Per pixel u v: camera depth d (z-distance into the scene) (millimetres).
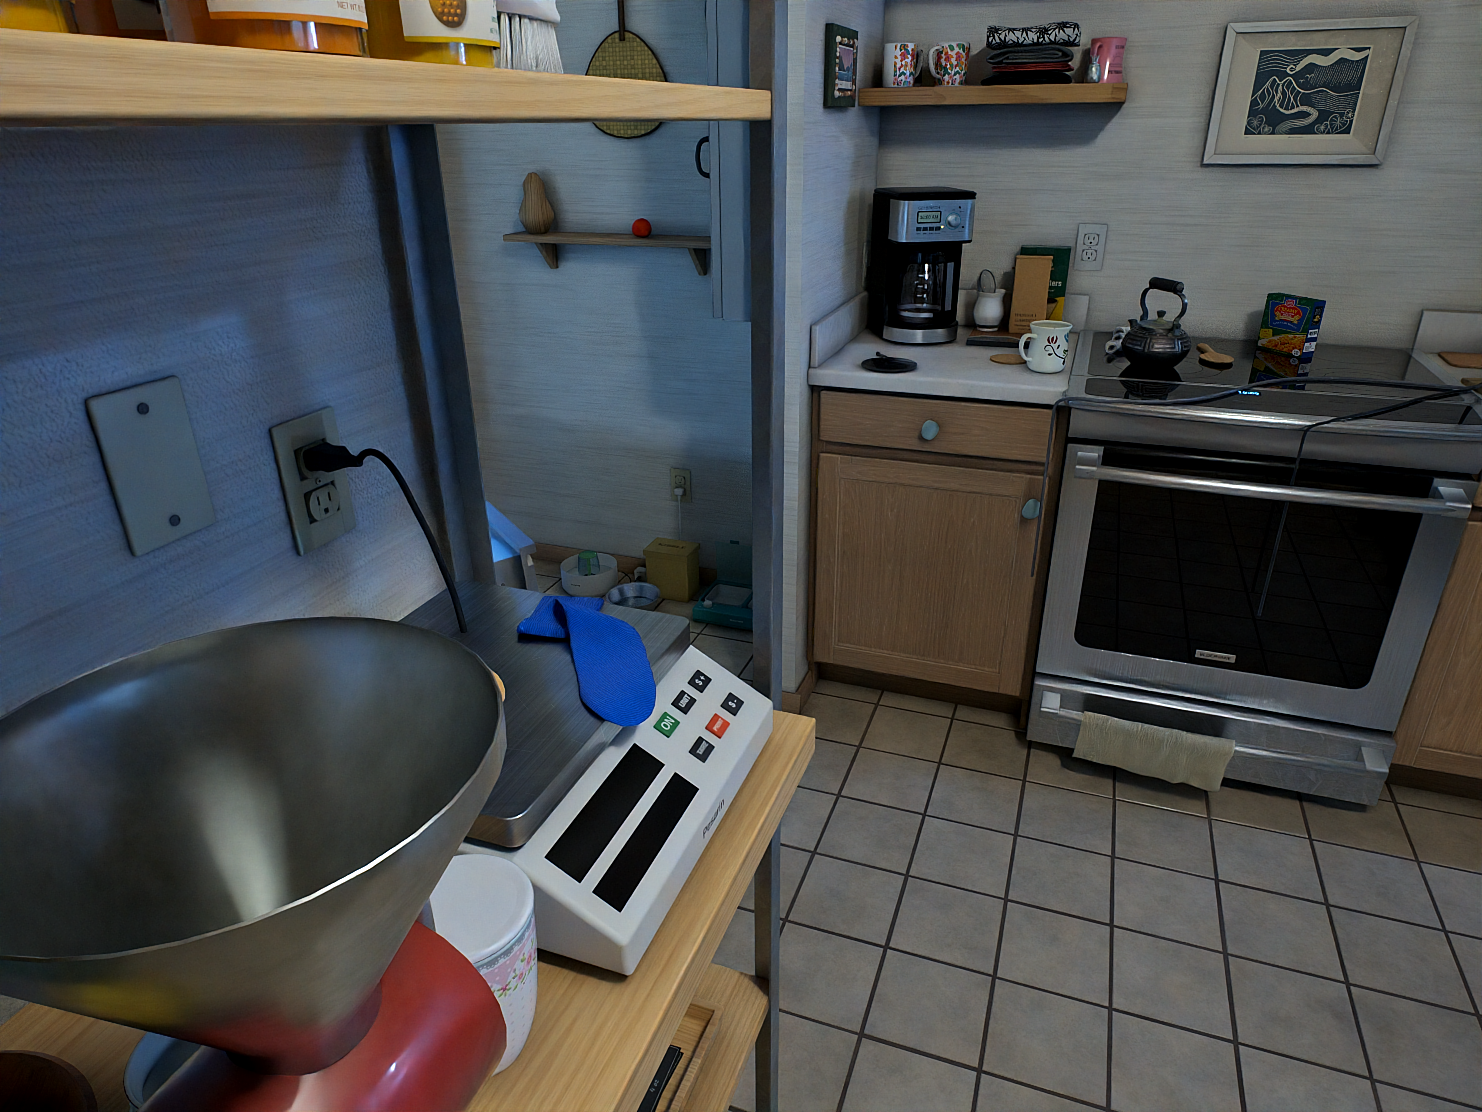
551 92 430
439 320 906
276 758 371
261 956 236
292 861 368
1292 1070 1566
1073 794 2212
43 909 298
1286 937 1821
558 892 611
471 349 3198
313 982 271
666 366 2971
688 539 3201
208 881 352
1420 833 2082
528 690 741
